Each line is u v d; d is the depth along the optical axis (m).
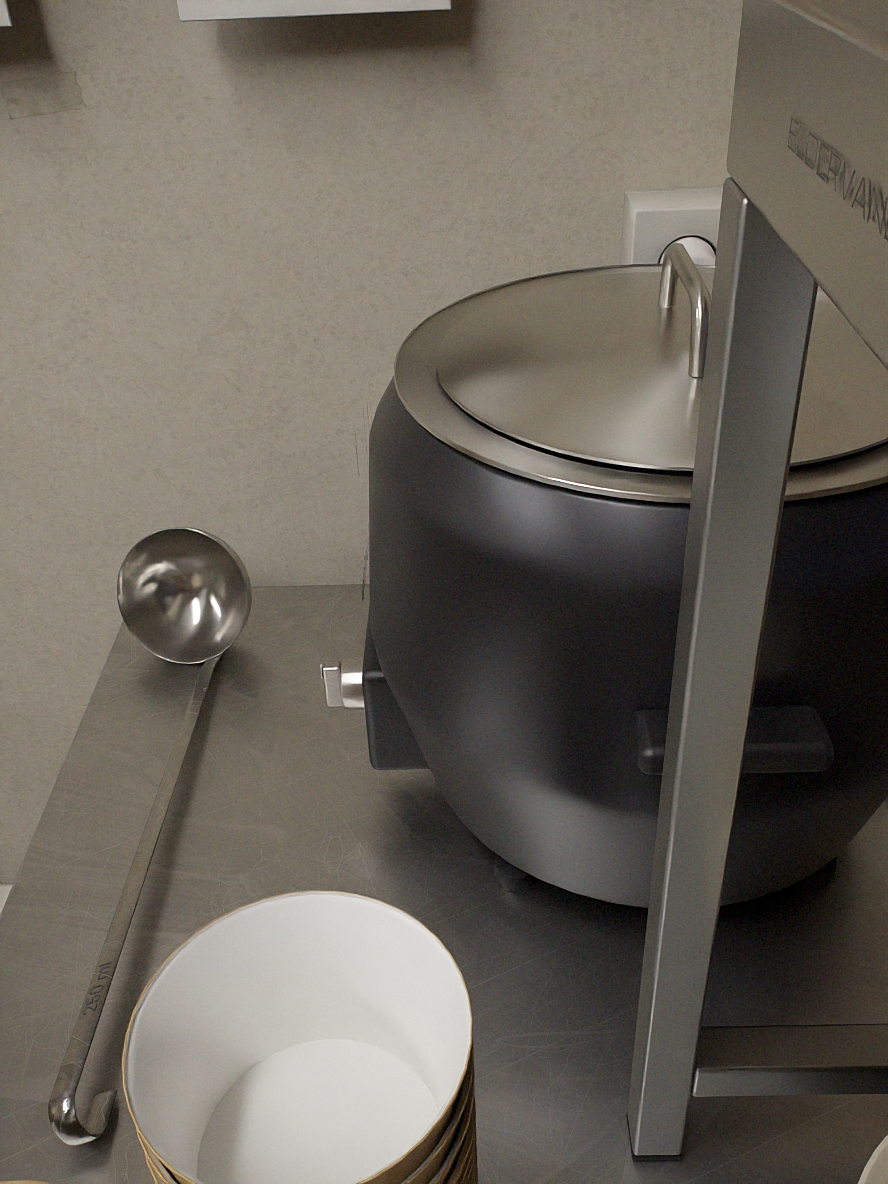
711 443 0.301
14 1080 0.546
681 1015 0.440
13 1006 0.581
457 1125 0.364
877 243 0.176
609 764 0.494
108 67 0.703
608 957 0.593
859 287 0.185
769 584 0.324
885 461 0.459
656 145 0.727
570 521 0.453
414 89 0.709
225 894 0.638
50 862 0.662
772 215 0.236
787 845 0.537
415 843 0.665
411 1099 0.414
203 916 0.625
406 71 0.703
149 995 0.373
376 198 0.747
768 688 0.465
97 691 0.795
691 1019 0.442
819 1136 0.509
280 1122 0.408
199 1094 0.403
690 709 0.351
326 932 0.410
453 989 0.376
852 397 0.489
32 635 0.957
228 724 0.760
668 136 0.724
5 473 0.868
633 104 0.713
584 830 0.532
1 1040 0.565
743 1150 0.505
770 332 0.281
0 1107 0.535
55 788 0.715
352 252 0.768
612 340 0.543
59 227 0.760
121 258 0.772
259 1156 0.398
